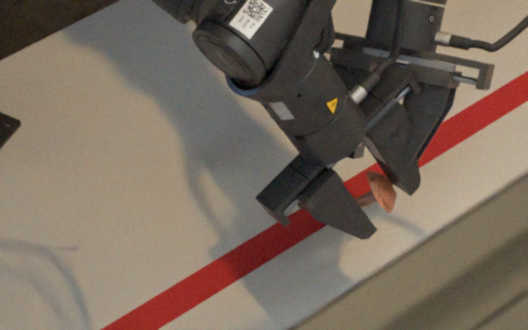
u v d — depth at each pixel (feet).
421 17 3.257
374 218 3.926
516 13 4.498
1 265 3.833
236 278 3.790
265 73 2.937
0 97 4.275
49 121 4.203
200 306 3.729
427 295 0.708
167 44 4.425
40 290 3.773
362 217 3.344
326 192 3.208
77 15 7.428
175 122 4.192
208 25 2.869
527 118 4.180
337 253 3.843
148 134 4.160
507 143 4.112
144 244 3.876
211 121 4.192
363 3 4.542
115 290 3.769
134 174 4.053
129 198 3.991
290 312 3.711
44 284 3.787
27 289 3.776
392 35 3.266
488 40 4.414
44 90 4.293
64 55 4.398
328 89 3.037
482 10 4.510
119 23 4.495
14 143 4.144
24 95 4.280
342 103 3.084
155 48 4.413
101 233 3.905
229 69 2.956
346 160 4.077
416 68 3.281
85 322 3.699
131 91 4.284
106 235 3.899
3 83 4.317
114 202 3.981
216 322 3.693
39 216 3.950
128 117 4.209
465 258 0.723
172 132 4.164
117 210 3.961
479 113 4.196
